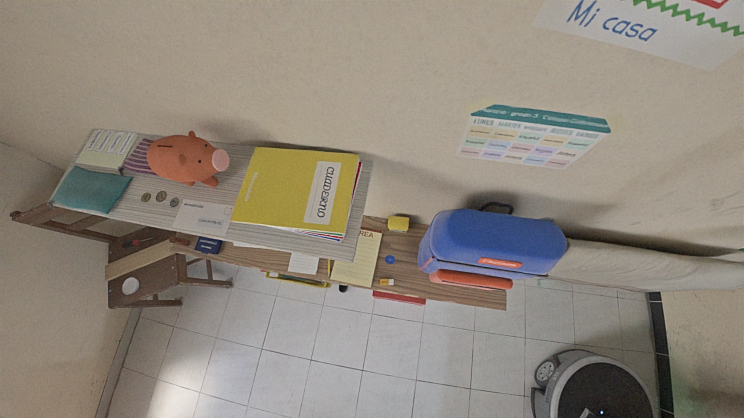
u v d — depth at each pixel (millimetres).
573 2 197
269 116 430
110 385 1326
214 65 331
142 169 511
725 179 372
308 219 444
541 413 1181
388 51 277
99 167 529
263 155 493
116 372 1364
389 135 431
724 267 607
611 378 1144
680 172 382
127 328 1430
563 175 458
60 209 886
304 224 441
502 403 1335
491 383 1372
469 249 483
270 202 457
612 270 700
